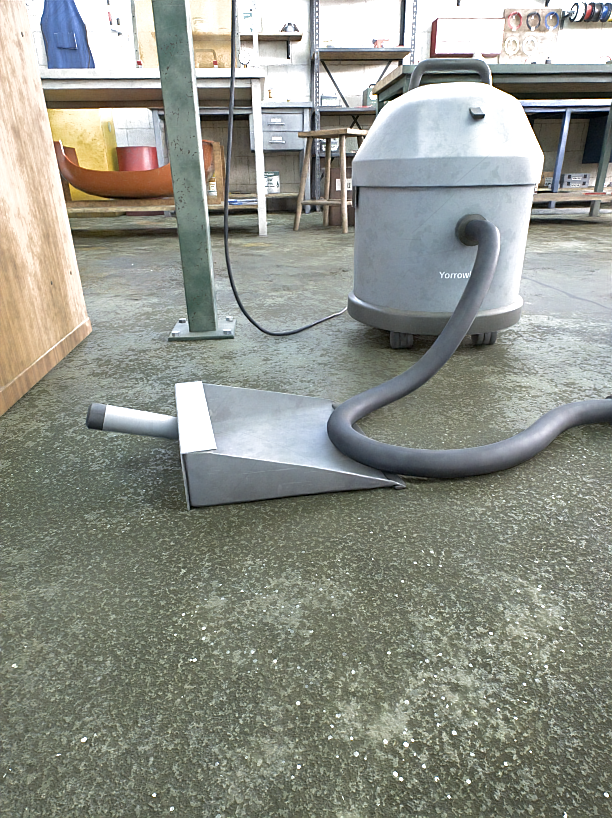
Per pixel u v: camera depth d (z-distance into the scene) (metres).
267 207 5.202
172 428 0.582
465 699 0.339
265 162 5.031
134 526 0.514
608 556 0.462
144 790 0.292
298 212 3.139
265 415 0.733
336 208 3.457
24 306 0.854
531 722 0.324
